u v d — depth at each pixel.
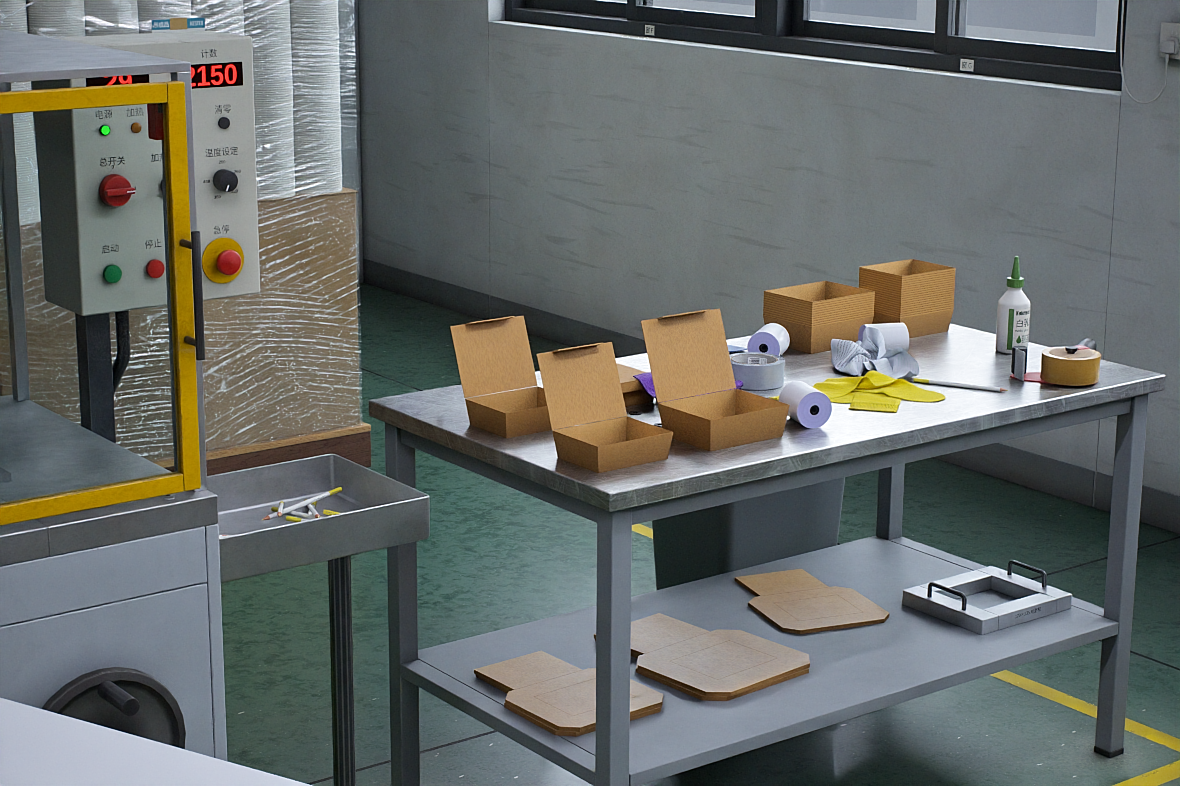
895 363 3.994
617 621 3.325
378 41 8.320
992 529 5.564
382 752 4.171
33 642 2.757
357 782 4.036
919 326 4.286
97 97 2.670
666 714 3.643
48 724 2.372
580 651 3.927
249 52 3.285
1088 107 5.576
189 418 2.837
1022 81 5.794
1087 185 5.615
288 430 5.931
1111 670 4.126
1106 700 4.147
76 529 2.762
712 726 3.594
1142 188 5.473
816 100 6.393
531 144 7.599
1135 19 5.416
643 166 7.104
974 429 3.704
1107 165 5.553
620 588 3.315
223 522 3.403
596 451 3.329
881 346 4.026
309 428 5.971
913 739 4.246
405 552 3.821
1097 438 5.710
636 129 7.106
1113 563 4.084
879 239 6.264
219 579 2.905
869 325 4.098
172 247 2.778
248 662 4.627
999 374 3.989
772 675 3.775
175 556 2.857
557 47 7.393
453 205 8.060
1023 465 5.932
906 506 5.755
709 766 4.115
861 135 6.262
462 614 4.924
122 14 5.400
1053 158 5.694
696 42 6.908
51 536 2.743
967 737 4.257
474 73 7.822
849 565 4.408
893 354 4.006
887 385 3.870
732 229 6.786
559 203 7.514
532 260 7.696
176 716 2.836
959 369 4.025
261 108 5.702
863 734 4.269
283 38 5.684
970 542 5.458
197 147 3.264
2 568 2.711
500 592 5.072
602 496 3.254
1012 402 3.786
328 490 3.561
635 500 3.271
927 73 6.016
